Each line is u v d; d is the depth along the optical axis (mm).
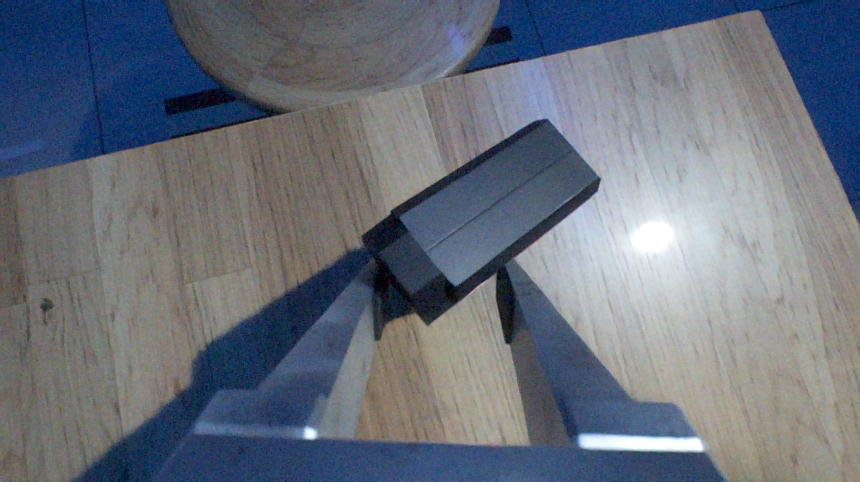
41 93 941
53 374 262
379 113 302
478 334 275
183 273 276
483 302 279
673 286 286
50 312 269
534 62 314
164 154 291
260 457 66
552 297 282
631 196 297
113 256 277
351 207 288
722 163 304
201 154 292
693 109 311
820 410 274
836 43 1039
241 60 416
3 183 283
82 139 924
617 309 282
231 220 284
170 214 283
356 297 140
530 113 306
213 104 943
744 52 322
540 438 104
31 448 253
